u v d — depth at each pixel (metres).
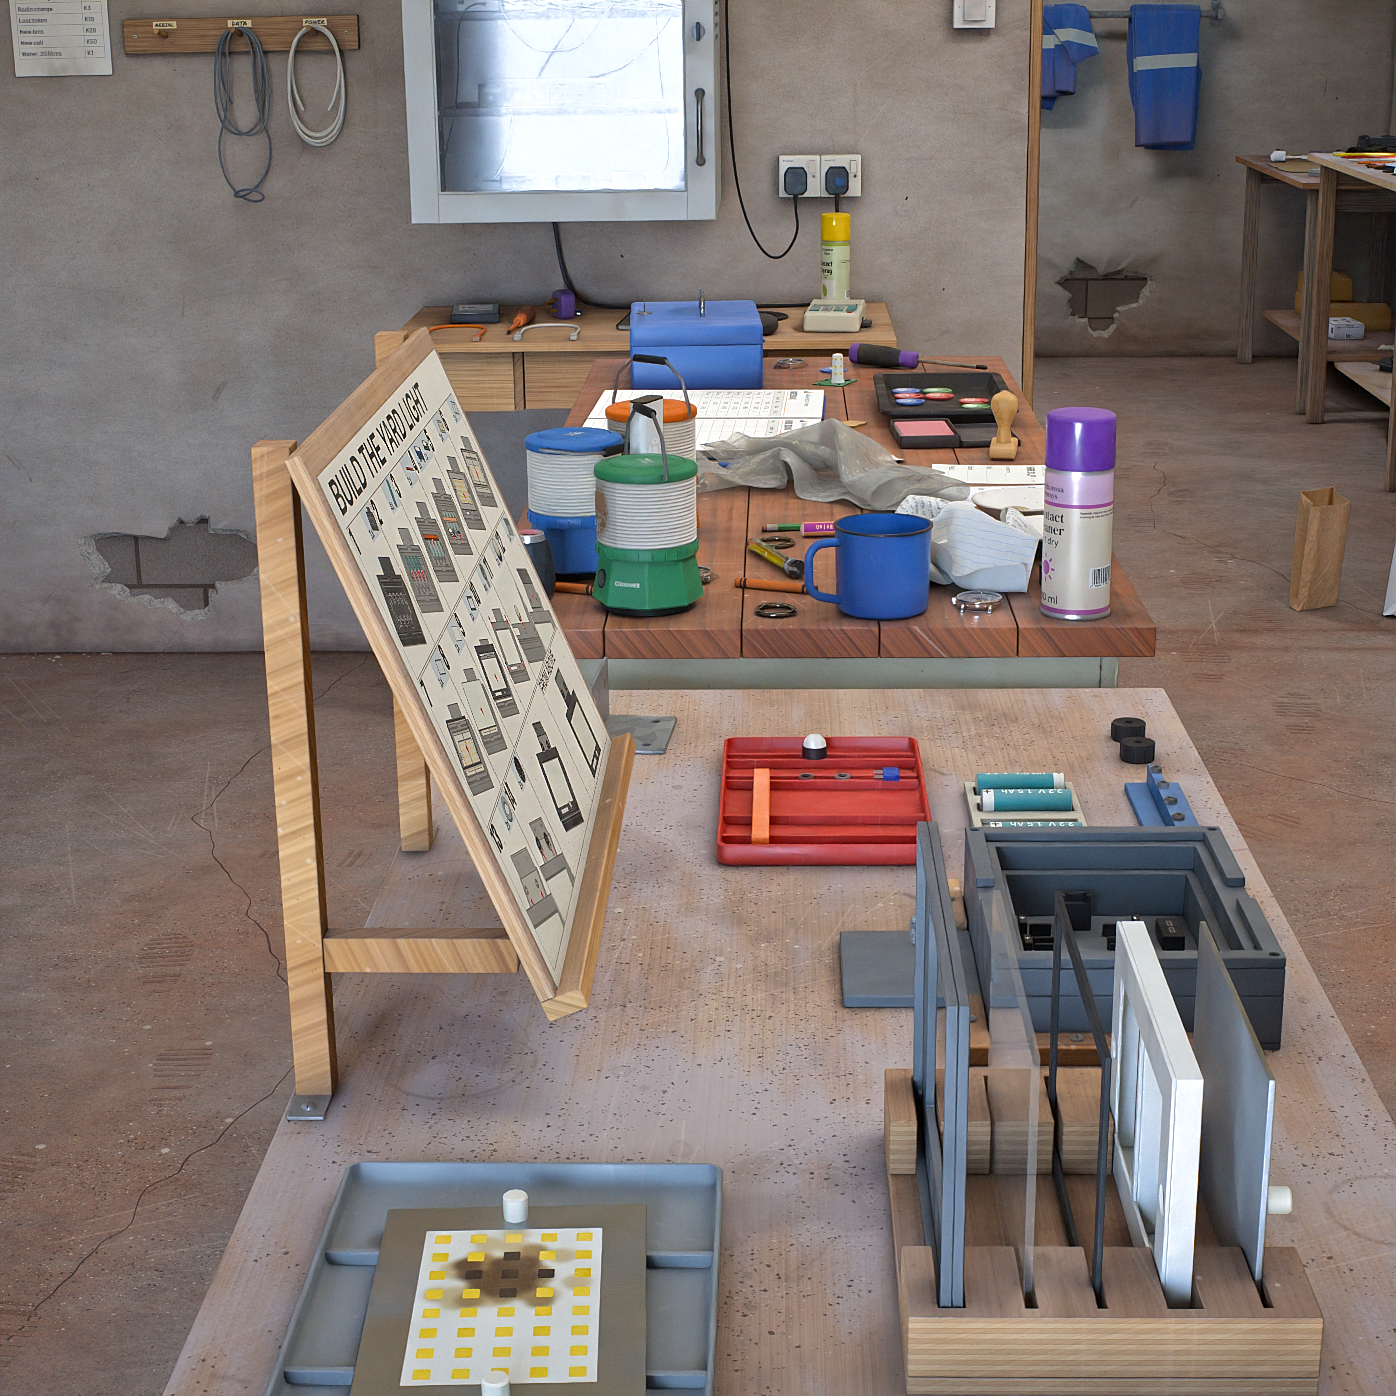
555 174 5.035
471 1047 1.354
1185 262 9.129
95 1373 2.599
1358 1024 3.409
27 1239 2.879
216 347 5.180
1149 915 1.517
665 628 2.061
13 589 5.360
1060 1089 1.207
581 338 4.641
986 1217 1.143
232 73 5.003
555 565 2.218
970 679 2.085
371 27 4.966
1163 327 9.206
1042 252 9.137
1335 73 8.899
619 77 4.548
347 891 3.969
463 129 5.014
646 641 2.064
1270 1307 1.013
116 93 5.024
